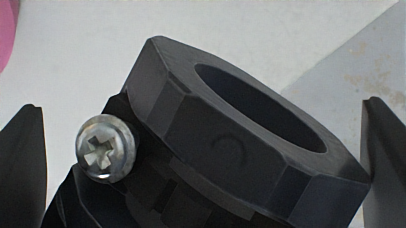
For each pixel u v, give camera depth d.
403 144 0.131
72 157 0.384
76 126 0.374
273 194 0.124
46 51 0.353
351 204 0.135
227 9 0.346
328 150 0.141
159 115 0.127
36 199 0.143
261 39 0.354
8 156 0.131
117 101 0.138
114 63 0.358
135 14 0.345
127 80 0.142
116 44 0.353
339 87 1.516
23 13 0.343
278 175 0.123
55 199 0.140
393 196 0.126
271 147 0.123
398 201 0.124
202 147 0.125
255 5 0.346
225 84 0.151
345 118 1.554
